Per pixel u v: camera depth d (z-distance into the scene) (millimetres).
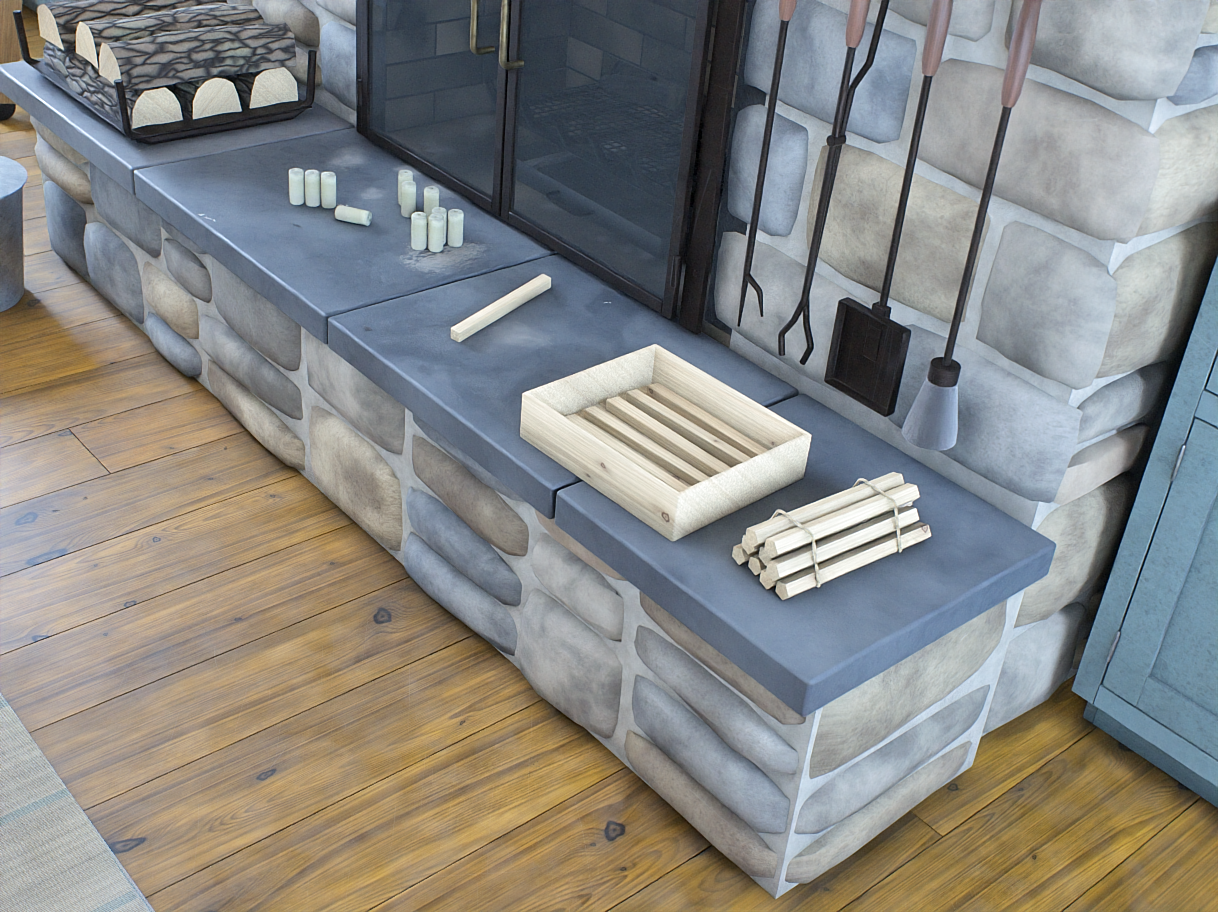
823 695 1665
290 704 2134
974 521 1931
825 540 1786
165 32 2777
